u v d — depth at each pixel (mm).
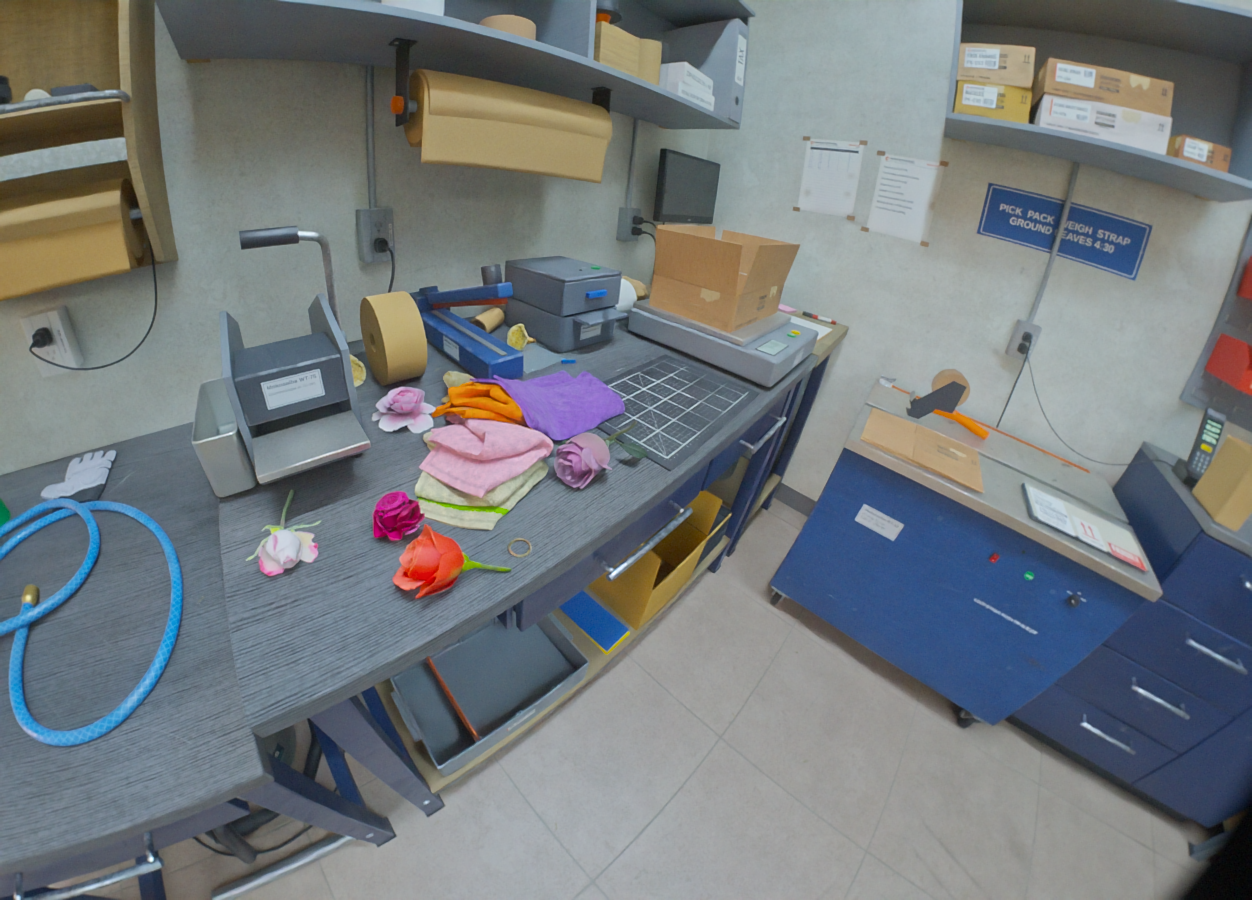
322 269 808
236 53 495
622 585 939
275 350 449
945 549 693
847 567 913
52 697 200
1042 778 401
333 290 541
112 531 418
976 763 527
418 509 422
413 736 600
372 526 413
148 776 183
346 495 453
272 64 584
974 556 634
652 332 962
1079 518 487
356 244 839
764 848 516
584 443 491
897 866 388
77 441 549
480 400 551
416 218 908
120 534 418
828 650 977
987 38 646
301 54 560
